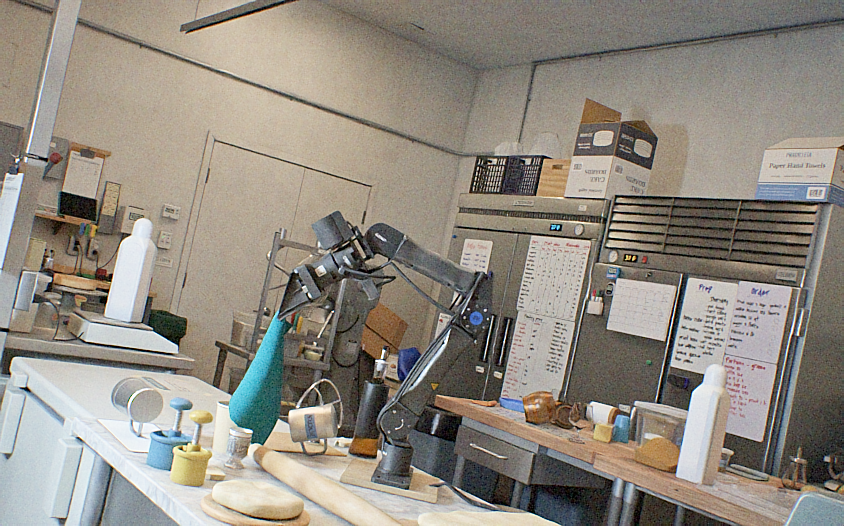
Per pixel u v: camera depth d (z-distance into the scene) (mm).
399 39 7414
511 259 5738
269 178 6848
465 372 5893
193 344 6626
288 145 6914
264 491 1376
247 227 6782
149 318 5992
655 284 4730
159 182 6349
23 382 2458
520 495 3885
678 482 2613
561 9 6012
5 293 2636
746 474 3124
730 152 5705
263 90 6744
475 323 1782
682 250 4715
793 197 4260
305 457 1879
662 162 6118
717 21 5669
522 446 3331
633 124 5413
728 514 2434
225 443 1754
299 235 7052
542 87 7230
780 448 4123
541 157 5727
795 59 5470
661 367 4635
